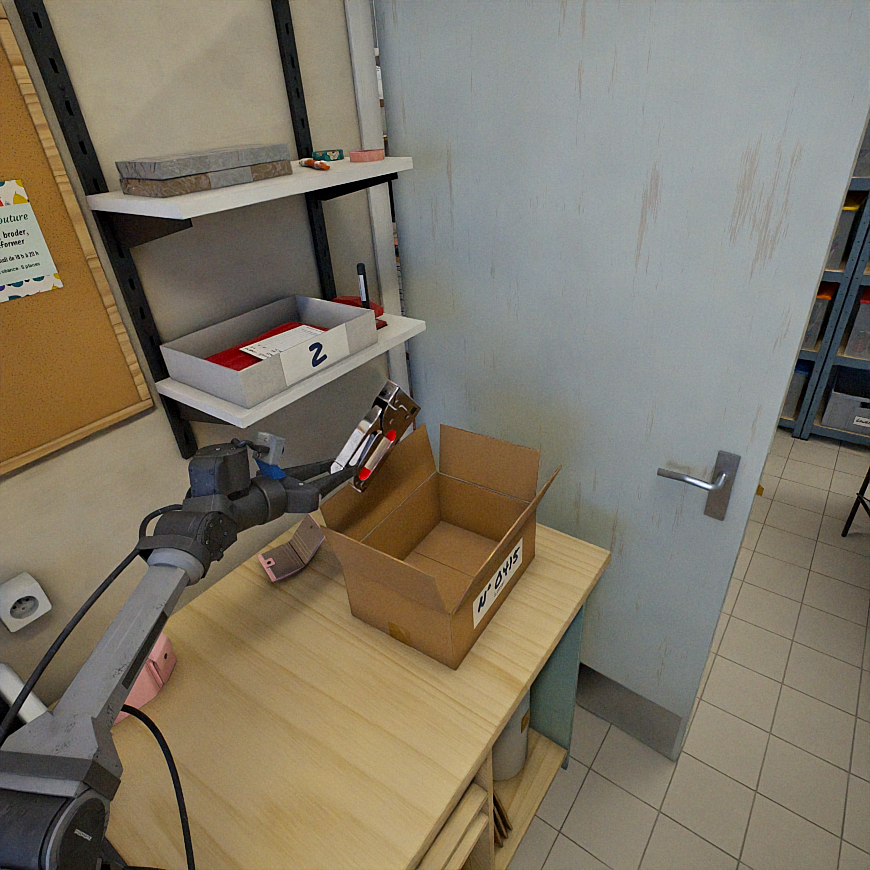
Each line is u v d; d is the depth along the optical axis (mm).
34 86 758
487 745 861
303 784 824
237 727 907
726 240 947
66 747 431
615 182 1018
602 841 1494
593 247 1098
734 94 852
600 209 1056
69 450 921
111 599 1053
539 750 1602
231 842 766
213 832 778
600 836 1504
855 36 744
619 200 1027
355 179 913
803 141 826
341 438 1452
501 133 1111
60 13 760
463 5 1045
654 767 1645
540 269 1193
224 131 985
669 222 991
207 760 864
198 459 637
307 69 1084
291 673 986
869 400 2762
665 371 1120
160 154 911
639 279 1070
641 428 1213
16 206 767
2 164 744
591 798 1585
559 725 1564
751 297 963
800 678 1852
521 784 1528
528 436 1429
